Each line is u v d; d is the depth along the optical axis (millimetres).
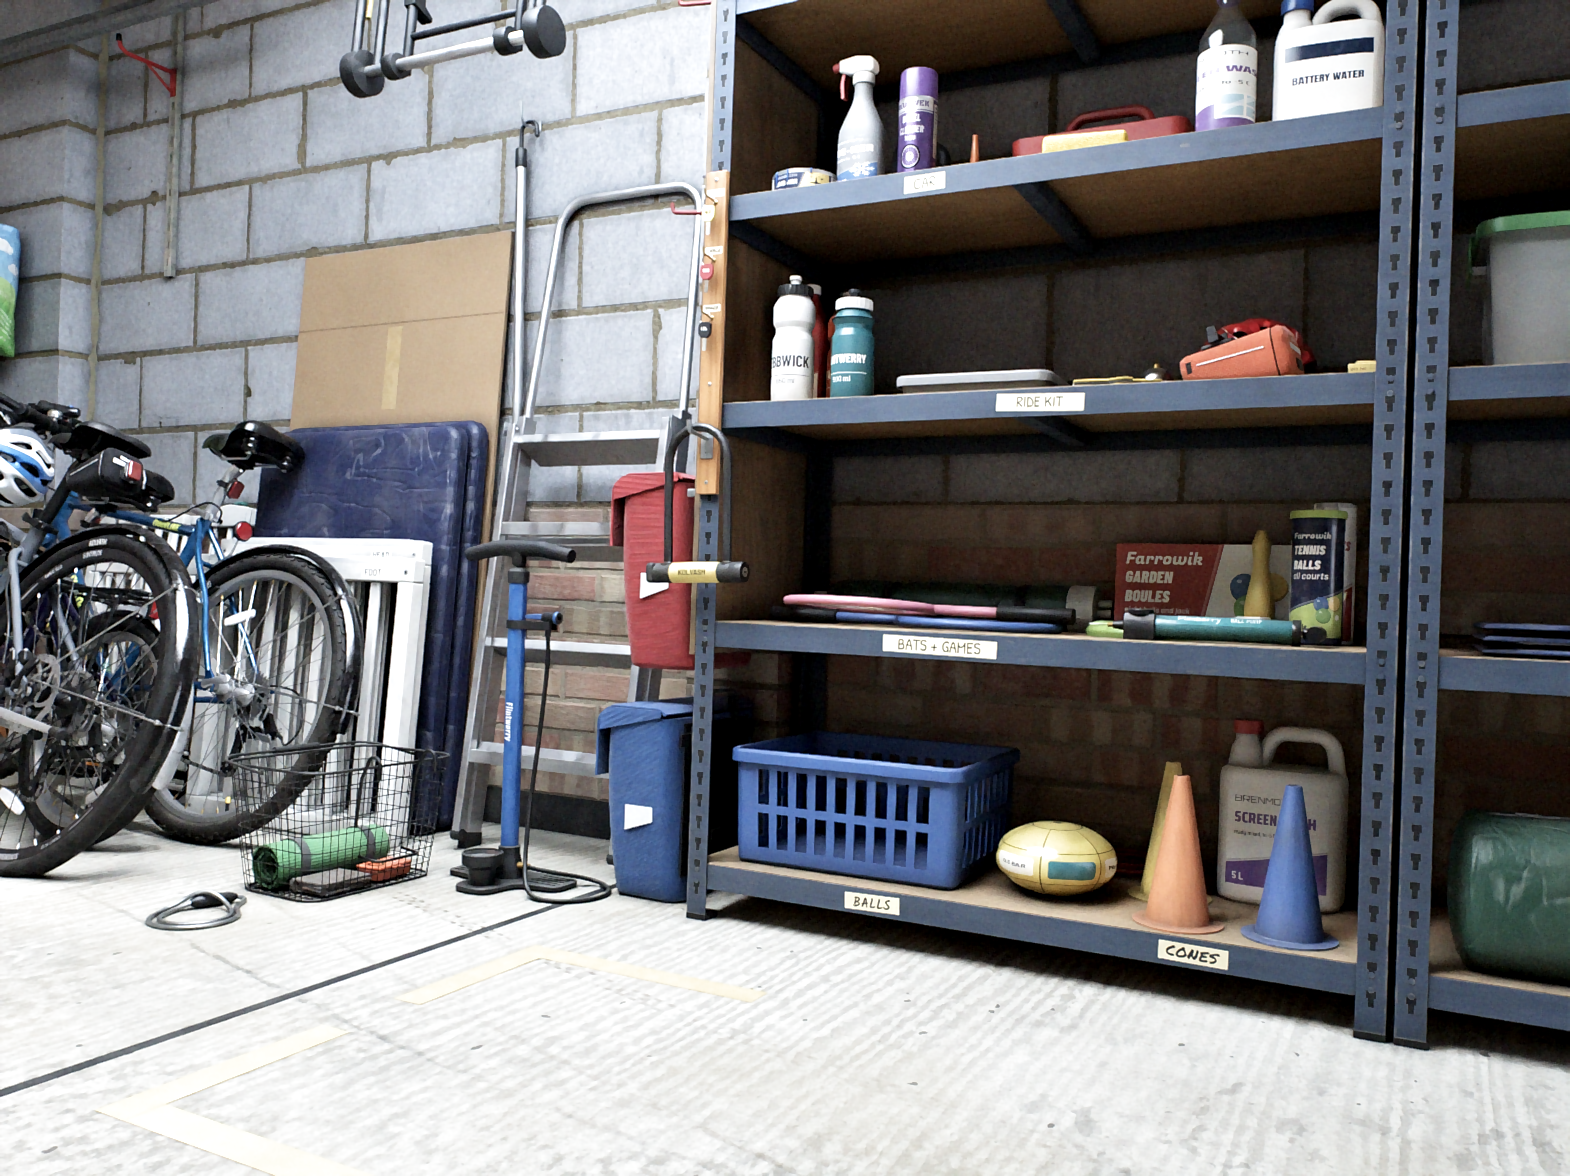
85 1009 1577
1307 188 1944
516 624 2309
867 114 2072
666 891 2199
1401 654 1987
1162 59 2214
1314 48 1767
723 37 2110
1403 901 1604
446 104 3008
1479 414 1906
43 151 3592
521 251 2839
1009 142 2343
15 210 3650
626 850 2231
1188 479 2179
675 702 2291
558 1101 1344
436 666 2727
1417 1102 1421
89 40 3595
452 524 2754
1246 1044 1591
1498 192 1932
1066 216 2076
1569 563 1912
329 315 3146
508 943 1928
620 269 2758
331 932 1956
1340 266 2071
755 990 1739
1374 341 2045
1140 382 1836
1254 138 1709
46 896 2113
